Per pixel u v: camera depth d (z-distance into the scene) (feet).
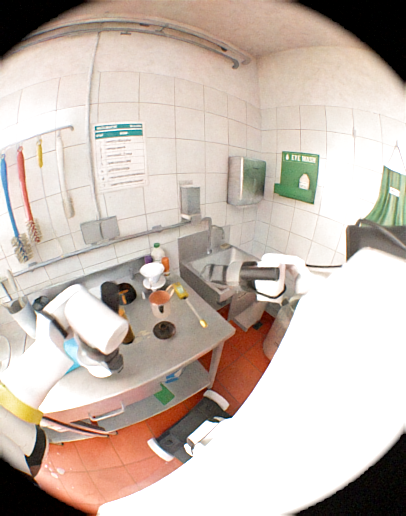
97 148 1.821
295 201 3.384
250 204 3.823
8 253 1.519
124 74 1.365
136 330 1.896
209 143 2.790
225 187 3.482
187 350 1.666
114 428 1.857
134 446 1.882
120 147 2.004
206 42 1.429
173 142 2.426
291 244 3.843
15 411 0.172
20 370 0.328
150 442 1.800
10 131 0.831
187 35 1.190
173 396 2.659
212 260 3.743
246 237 4.680
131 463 1.440
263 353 4.147
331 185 2.477
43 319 0.556
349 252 0.432
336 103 1.434
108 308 0.784
